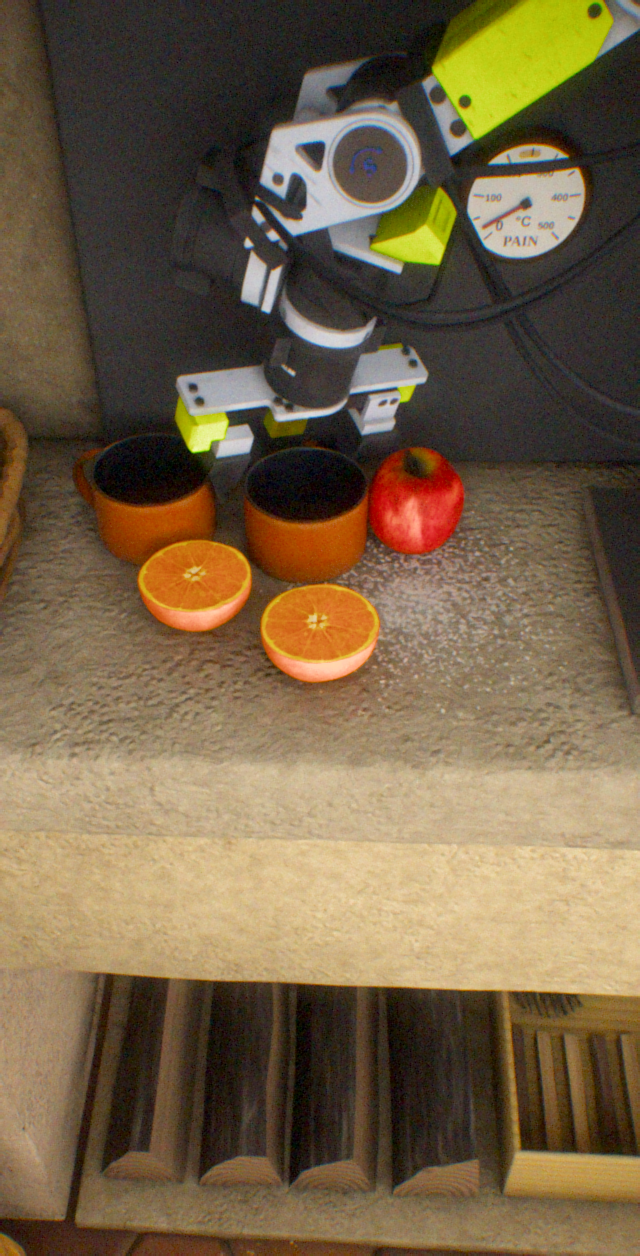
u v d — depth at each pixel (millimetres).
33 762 698
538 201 705
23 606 783
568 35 523
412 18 647
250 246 626
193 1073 1490
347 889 847
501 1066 1407
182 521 780
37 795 719
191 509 779
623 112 675
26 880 864
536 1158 1293
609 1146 1391
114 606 779
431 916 862
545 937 873
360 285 643
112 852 833
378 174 580
